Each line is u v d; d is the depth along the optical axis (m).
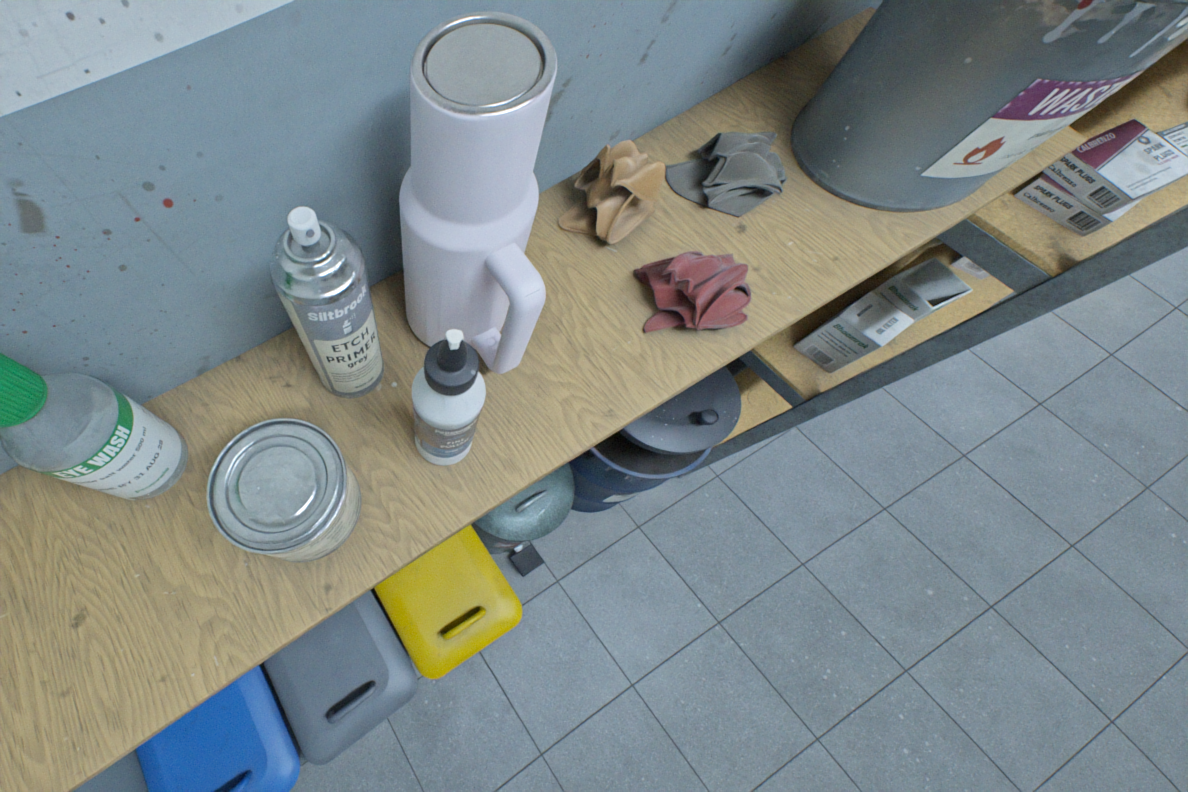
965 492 1.434
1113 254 0.577
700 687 1.279
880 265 0.470
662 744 1.239
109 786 0.805
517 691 1.285
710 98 0.554
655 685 1.282
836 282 0.466
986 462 1.462
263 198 0.341
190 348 0.423
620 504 1.449
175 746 0.799
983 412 1.514
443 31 0.268
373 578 0.384
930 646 1.302
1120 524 1.393
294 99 0.299
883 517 1.416
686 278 0.438
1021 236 0.639
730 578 1.369
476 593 0.862
